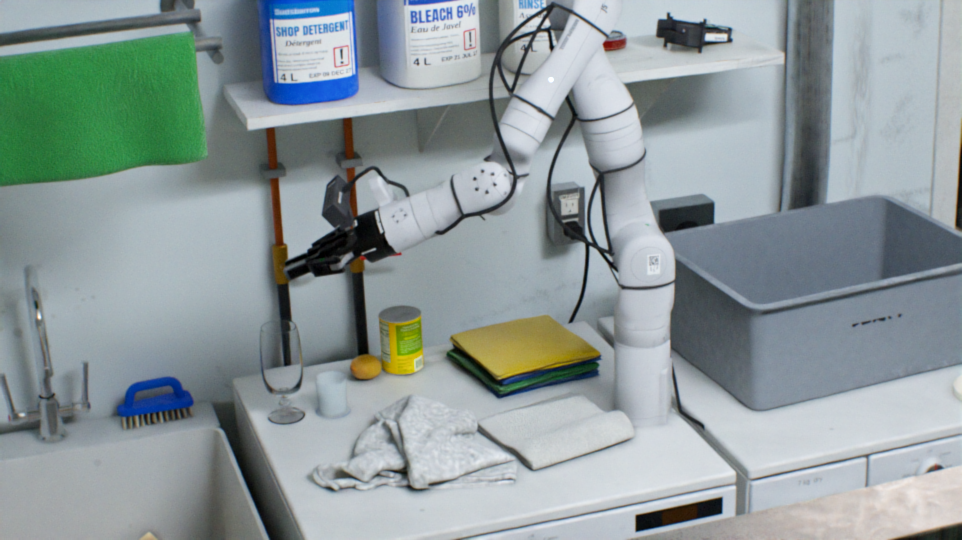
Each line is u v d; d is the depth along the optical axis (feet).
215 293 10.035
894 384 9.443
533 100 8.233
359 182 10.083
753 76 10.664
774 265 10.281
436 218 8.255
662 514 8.515
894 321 9.312
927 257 10.075
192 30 8.713
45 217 9.555
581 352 9.645
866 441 8.819
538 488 8.510
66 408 9.745
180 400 9.940
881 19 10.816
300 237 10.084
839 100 10.920
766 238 10.207
